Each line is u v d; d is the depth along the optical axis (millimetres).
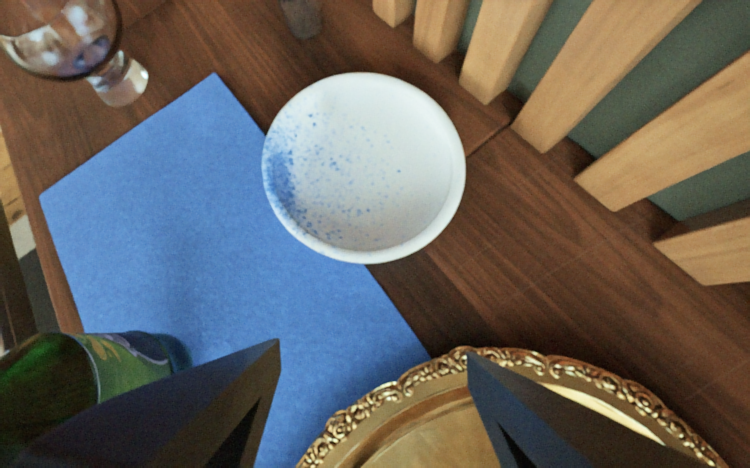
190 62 478
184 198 397
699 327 272
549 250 310
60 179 445
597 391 256
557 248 309
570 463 68
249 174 393
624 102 277
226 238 369
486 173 346
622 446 68
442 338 300
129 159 432
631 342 276
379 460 274
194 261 366
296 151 384
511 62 320
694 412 256
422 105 354
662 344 272
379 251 305
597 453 66
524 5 260
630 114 279
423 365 282
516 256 313
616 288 290
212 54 475
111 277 377
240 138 413
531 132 336
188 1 525
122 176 425
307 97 382
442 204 318
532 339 288
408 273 325
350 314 319
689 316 276
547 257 308
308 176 372
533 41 313
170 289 360
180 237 380
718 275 264
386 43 428
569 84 269
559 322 289
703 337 270
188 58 481
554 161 337
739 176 243
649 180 261
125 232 395
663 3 190
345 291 327
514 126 351
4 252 446
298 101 380
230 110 431
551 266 305
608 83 243
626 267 295
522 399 84
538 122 320
